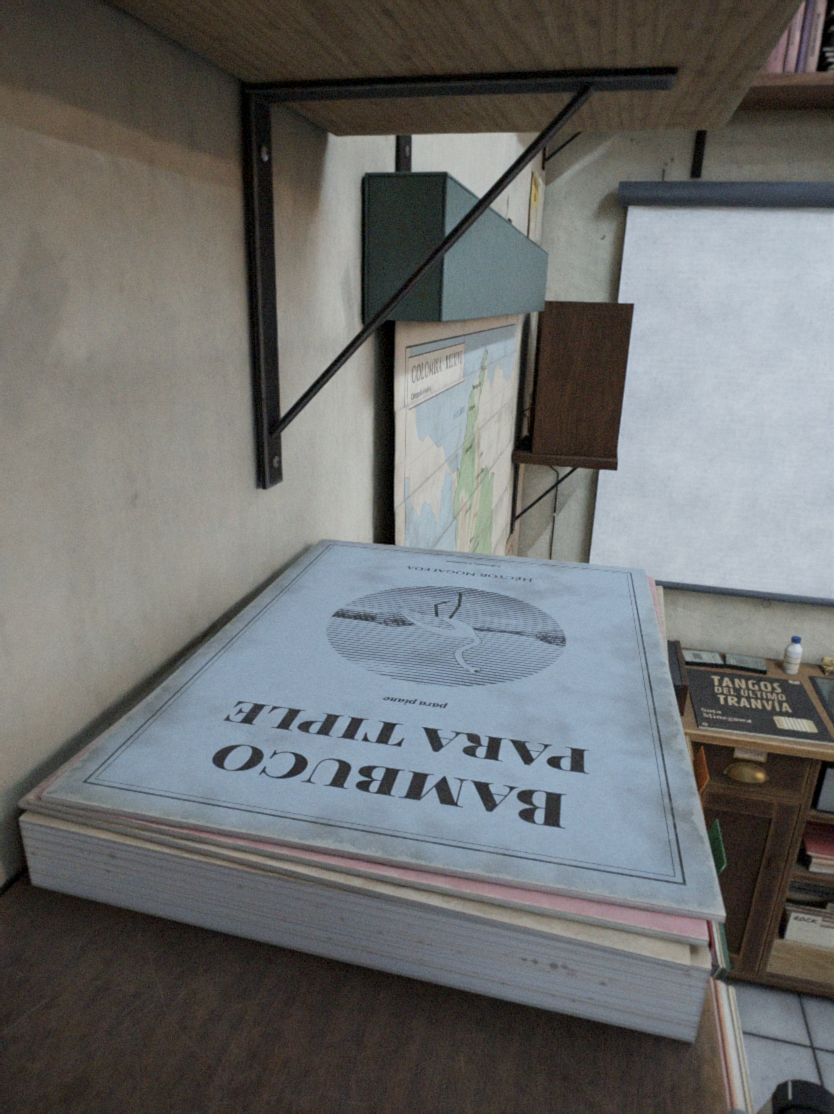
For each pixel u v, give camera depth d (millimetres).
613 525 2172
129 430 326
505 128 466
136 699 354
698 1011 219
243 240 407
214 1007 231
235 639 392
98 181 289
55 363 277
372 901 237
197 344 373
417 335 720
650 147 1870
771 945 1995
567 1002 231
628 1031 227
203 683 347
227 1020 227
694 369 1983
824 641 2166
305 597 449
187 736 305
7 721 273
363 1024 227
